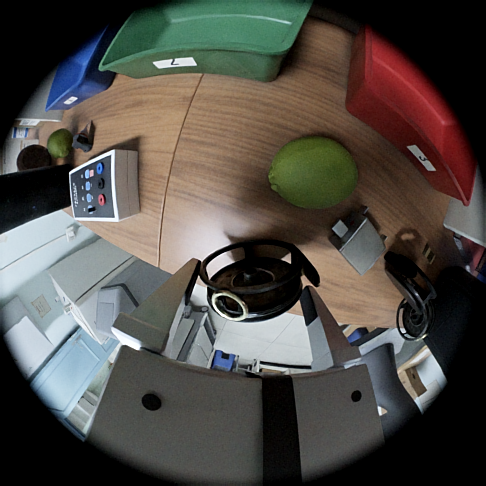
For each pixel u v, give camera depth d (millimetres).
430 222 109
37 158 123
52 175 123
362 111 77
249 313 99
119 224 194
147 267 881
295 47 72
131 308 666
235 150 138
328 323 87
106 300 639
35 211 104
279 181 103
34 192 91
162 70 89
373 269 157
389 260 133
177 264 199
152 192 167
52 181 126
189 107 126
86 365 841
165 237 187
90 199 139
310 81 92
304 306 111
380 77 57
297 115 113
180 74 105
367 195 128
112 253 1140
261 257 172
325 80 87
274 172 104
